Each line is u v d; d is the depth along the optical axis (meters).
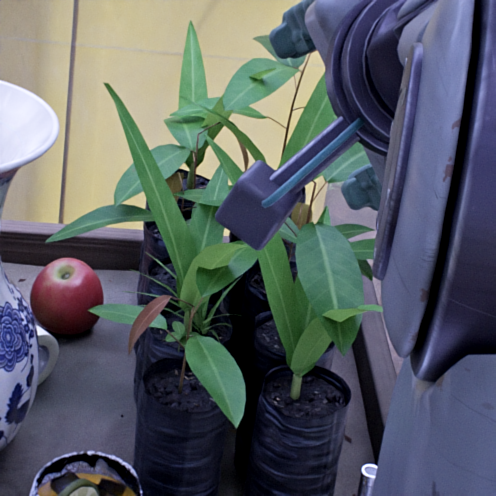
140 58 2.228
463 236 0.192
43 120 1.010
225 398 0.917
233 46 2.301
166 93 2.299
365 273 1.060
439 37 0.206
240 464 1.138
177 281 1.065
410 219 0.201
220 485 1.140
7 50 2.325
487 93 0.192
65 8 2.119
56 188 2.274
